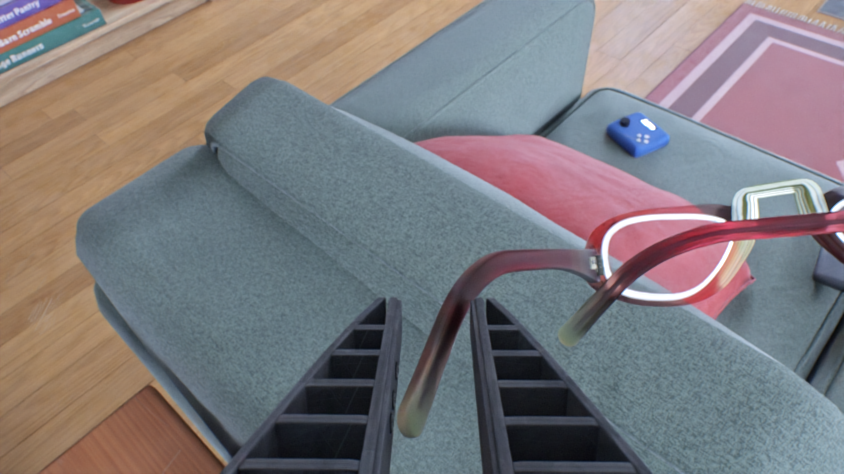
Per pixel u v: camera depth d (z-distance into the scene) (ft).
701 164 3.107
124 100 6.195
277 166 1.467
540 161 2.194
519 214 1.284
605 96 3.601
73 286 4.701
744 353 1.041
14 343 4.401
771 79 5.724
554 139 3.356
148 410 1.426
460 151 2.149
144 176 1.663
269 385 1.231
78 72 6.571
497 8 3.178
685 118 3.468
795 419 0.978
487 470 0.322
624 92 3.649
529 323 1.137
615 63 6.067
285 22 6.951
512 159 2.138
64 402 4.076
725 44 6.119
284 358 1.266
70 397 4.097
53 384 4.168
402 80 2.834
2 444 3.914
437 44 3.004
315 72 6.294
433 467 1.104
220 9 7.229
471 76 2.862
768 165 3.115
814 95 5.540
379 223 1.319
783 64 5.855
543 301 1.154
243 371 1.258
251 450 0.306
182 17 7.167
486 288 1.190
